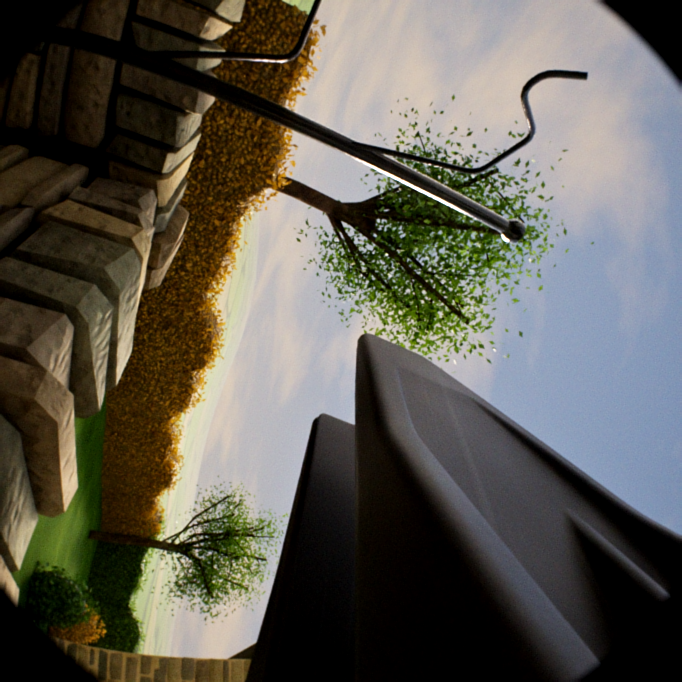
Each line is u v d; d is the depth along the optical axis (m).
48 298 0.413
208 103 0.737
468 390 0.054
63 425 0.351
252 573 7.881
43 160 0.625
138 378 5.826
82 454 5.144
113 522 9.035
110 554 8.887
